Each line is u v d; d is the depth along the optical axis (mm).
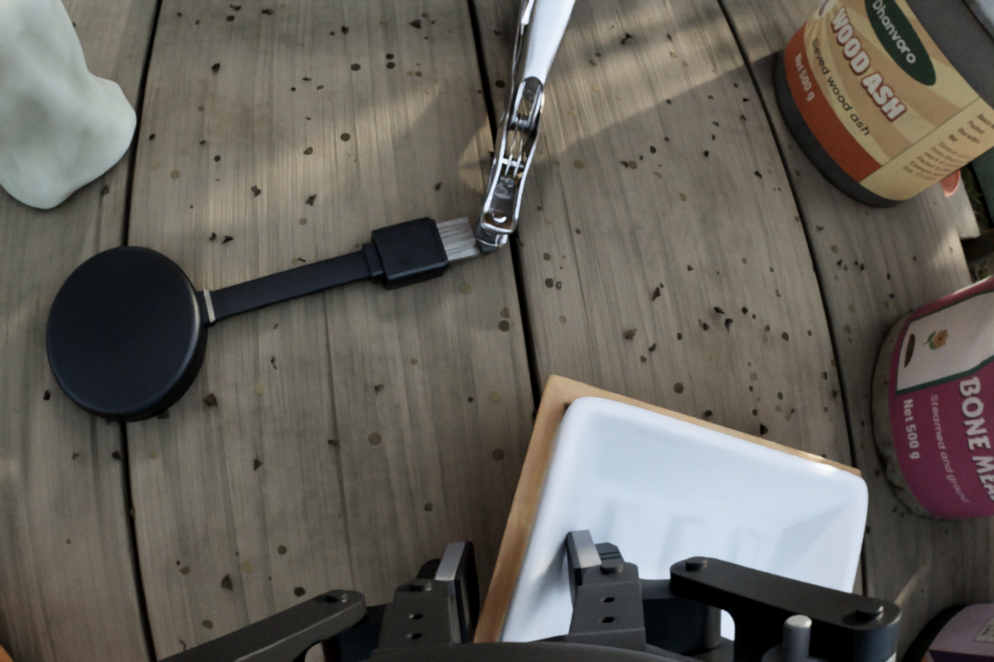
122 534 175
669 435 166
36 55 136
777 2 299
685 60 267
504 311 218
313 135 223
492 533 199
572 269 227
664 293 232
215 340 198
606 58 258
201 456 188
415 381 207
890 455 224
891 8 183
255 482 189
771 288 243
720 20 282
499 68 245
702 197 247
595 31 261
